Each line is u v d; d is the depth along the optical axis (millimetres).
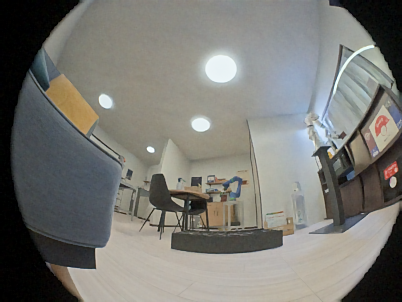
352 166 726
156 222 2192
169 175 3067
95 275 105
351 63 443
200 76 1829
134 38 1062
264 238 750
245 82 1880
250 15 833
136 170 4321
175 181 3294
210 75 1752
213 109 2476
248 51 1371
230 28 1071
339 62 654
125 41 1056
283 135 2160
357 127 555
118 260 294
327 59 876
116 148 3491
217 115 2618
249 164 3699
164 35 1138
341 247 204
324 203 1235
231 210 2808
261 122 2504
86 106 409
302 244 551
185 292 203
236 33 1133
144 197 3524
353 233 233
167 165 3055
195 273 373
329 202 1124
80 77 1277
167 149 3158
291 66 1420
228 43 1293
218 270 416
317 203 1297
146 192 3978
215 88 2037
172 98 2228
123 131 3068
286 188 1648
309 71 1376
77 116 330
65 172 74
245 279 294
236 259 574
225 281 296
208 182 3712
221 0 668
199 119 2680
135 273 247
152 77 1780
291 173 1739
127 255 393
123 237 701
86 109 406
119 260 298
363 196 439
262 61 1480
